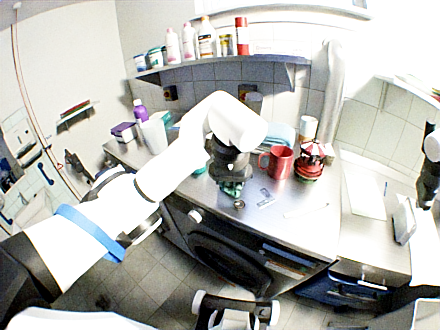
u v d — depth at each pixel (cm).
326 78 57.3
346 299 49.0
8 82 35.8
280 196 46.6
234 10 57.4
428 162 13.8
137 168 66.8
